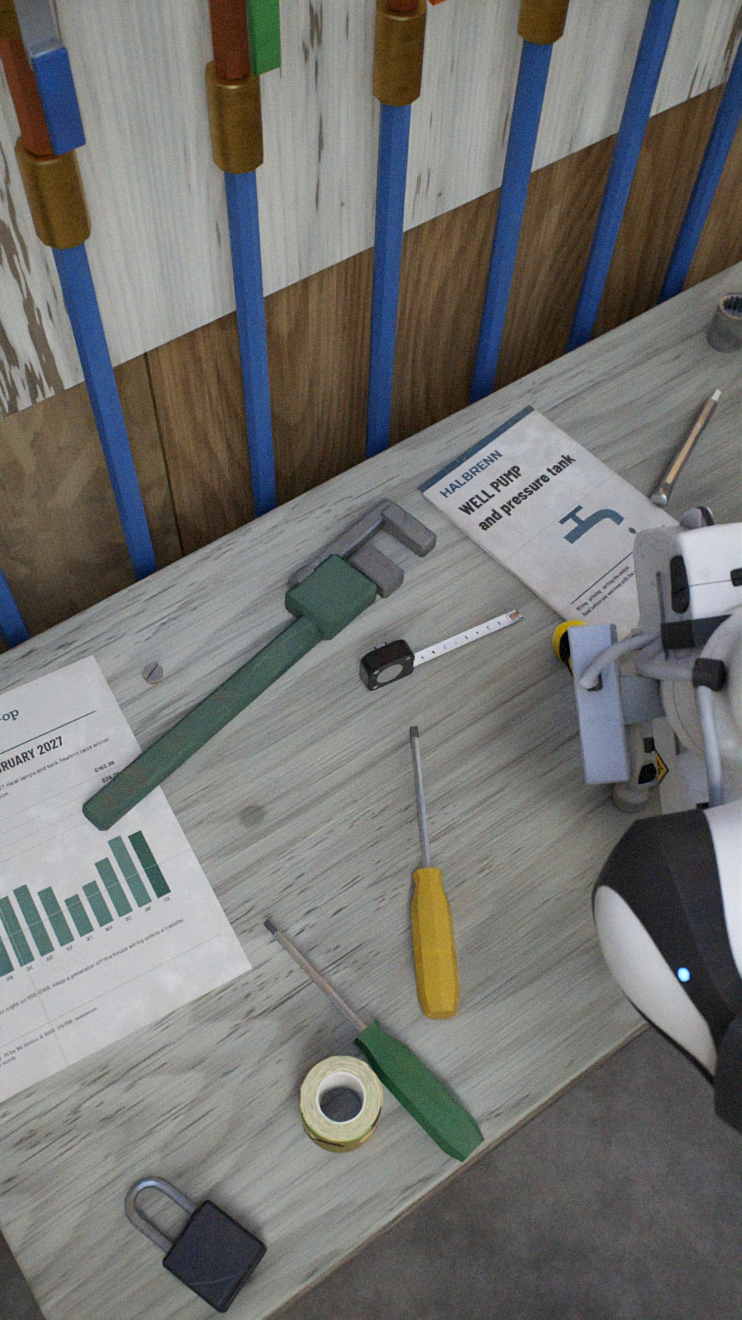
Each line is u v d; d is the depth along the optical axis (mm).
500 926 830
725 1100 464
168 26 698
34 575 1043
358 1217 737
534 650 939
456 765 889
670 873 492
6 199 720
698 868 493
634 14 930
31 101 623
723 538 615
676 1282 1512
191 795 870
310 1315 1481
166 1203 737
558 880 848
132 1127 758
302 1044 787
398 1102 771
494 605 958
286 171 837
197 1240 709
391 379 1015
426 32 818
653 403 1068
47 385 855
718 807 533
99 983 801
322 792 875
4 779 870
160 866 842
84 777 873
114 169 750
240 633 938
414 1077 753
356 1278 1502
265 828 859
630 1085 1627
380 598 958
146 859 844
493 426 1049
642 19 940
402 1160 754
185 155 775
